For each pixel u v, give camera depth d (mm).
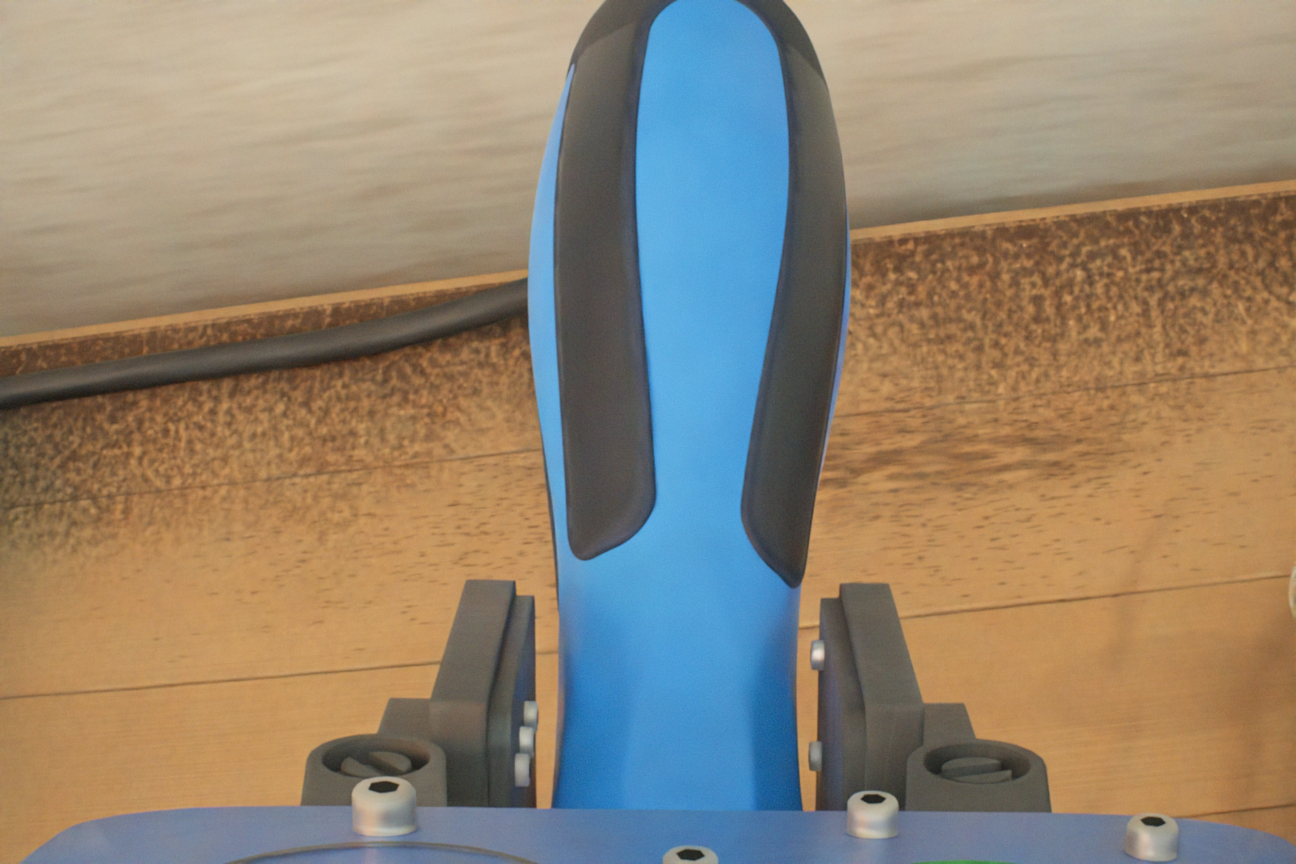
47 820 502
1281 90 529
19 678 523
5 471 556
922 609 489
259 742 503
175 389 559
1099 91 532
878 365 524
